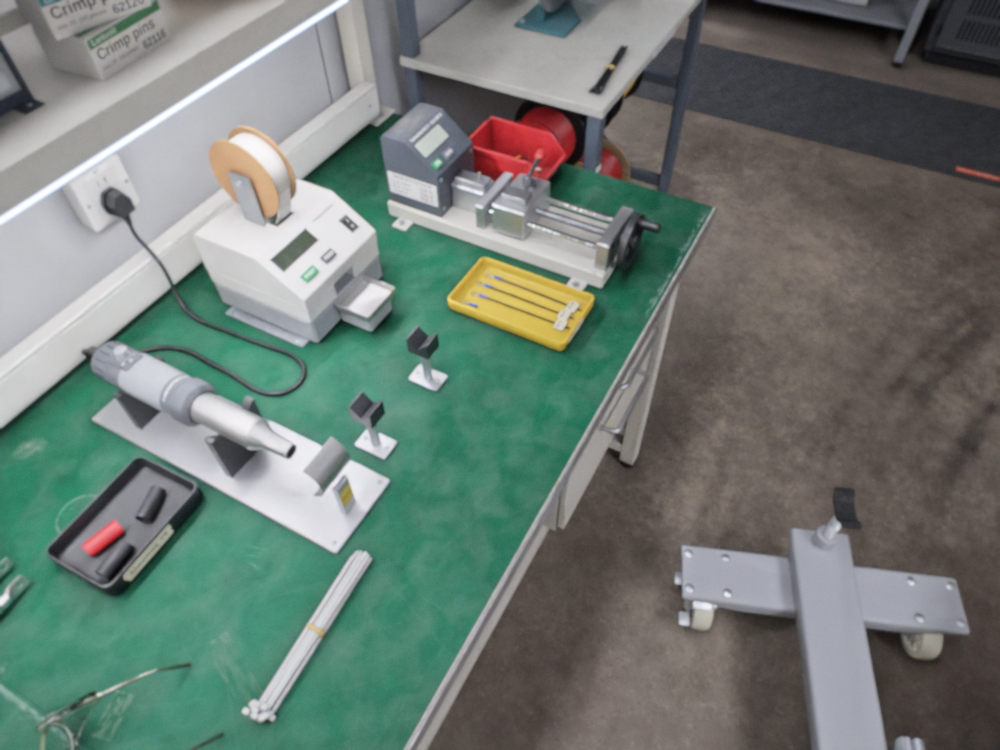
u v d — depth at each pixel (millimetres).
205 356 1099
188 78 790
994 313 2317
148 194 1160
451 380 1060
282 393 1043
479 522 909
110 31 756
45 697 781
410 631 821
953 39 3216
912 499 1886
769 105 3146
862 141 2953
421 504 927
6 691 786
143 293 1123
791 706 1563
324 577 865
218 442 896
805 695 1428
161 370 932
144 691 783
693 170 2850
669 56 3444
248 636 820
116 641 819
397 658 802
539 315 1139
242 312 1153
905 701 1566
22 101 736
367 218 1311
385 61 1582
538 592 1738
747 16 3717
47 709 773
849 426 2040
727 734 1529
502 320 1108
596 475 1948
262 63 1272
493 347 1101
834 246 2541
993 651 1632
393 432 1001
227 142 972
